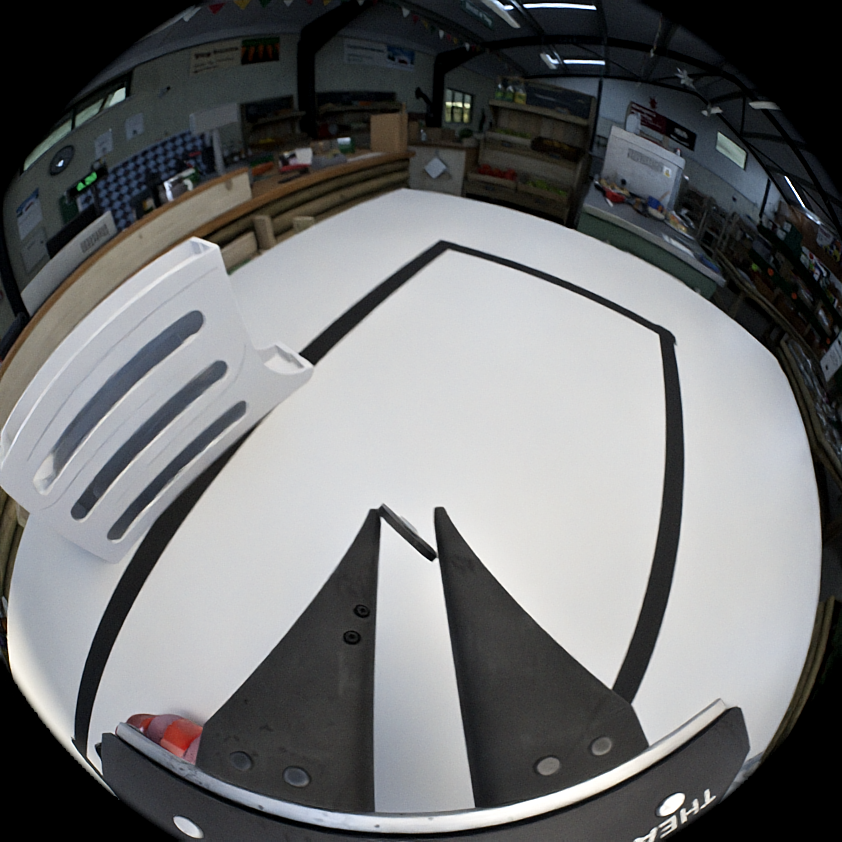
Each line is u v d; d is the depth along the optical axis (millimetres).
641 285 538
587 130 1518
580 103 1401
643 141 1047
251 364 263
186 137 1287
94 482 202
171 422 218
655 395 351
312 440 298
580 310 445
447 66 3400
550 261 540
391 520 84
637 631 194
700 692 135
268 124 2278
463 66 3956
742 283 1758
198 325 250
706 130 2851
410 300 431
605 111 4715
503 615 63
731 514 250
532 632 57
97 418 172
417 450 296
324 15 937
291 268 494
